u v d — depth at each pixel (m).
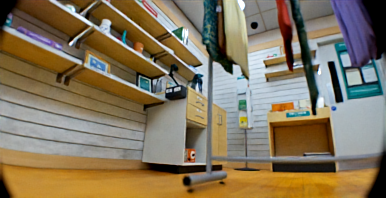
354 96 2.356
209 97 1.112
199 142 2.055
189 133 2.165
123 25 1.692
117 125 1.673
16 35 0.810
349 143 2.261
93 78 1.356
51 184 0.660
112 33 1.738
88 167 1.373
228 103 3.363
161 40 2.285
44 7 1.043
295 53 2.736
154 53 2.162
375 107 2.160
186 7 2.930
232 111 3.275
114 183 0.880
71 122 1.314
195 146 2.069
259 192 0.826
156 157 1.771
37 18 1.138
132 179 1.079
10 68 0.985
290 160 0.782
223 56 1.176
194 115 1.829
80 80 1.403
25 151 1.018
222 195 0.749
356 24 0.745
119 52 1.596
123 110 1.753
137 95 1.708
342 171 1.965
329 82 2.622
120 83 1.434
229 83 3.473
